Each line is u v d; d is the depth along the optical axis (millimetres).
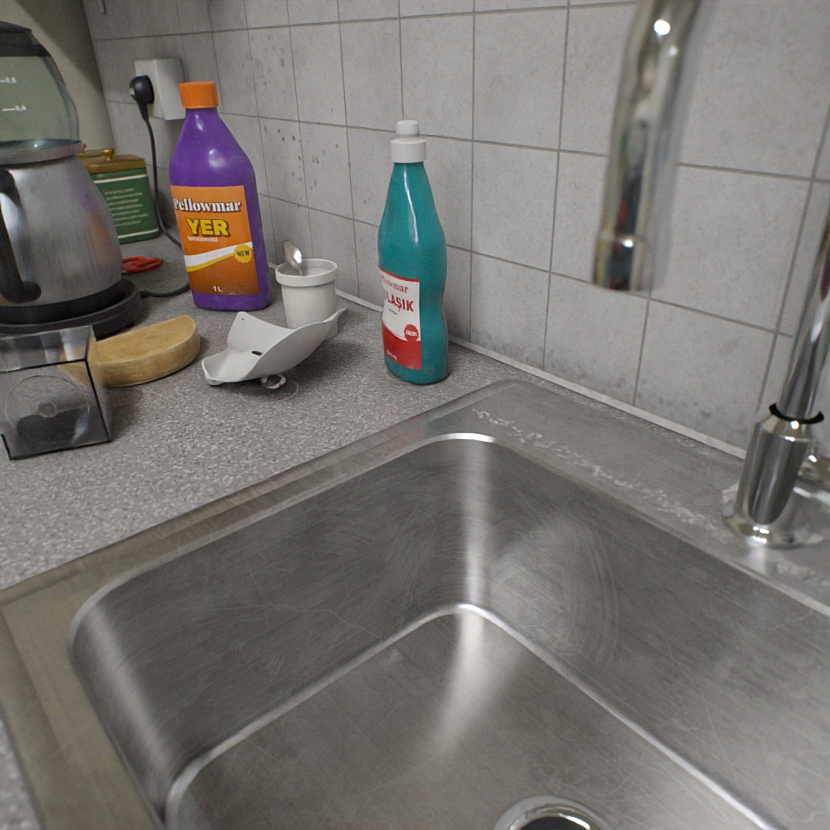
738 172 457
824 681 395
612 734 515
